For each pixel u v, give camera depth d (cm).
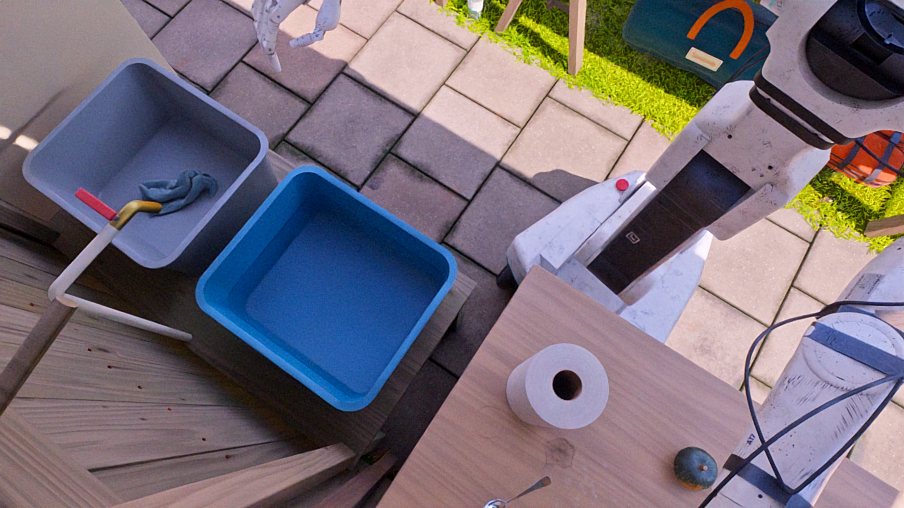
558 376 85.2
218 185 145.3
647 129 212.1
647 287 127.6
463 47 224.2
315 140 210.1
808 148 68.7
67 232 141.5
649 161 207.7
